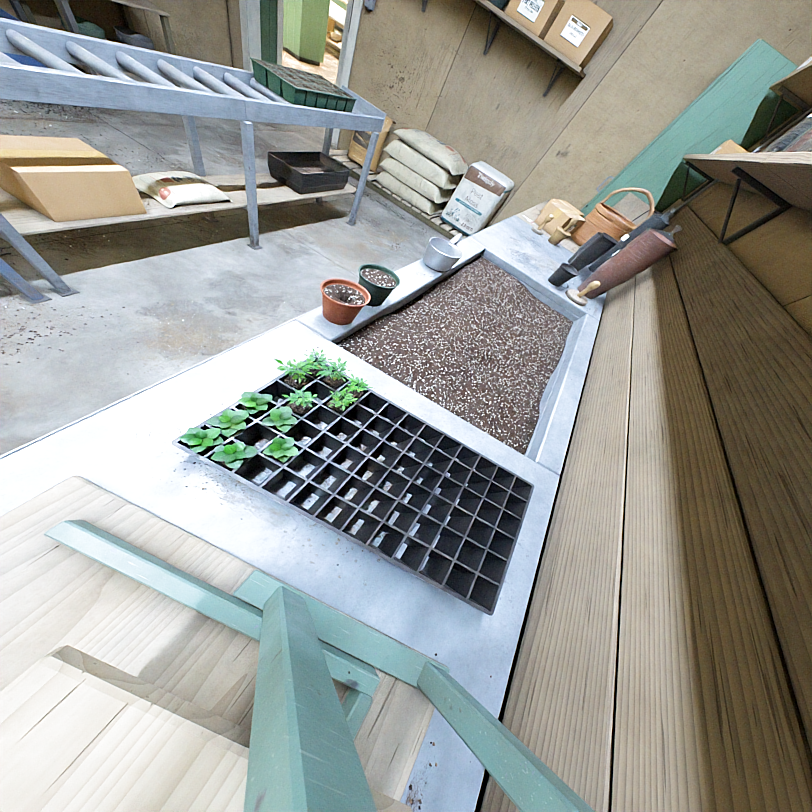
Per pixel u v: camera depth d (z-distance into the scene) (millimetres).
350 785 107
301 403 415
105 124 1979
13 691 148
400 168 2790
